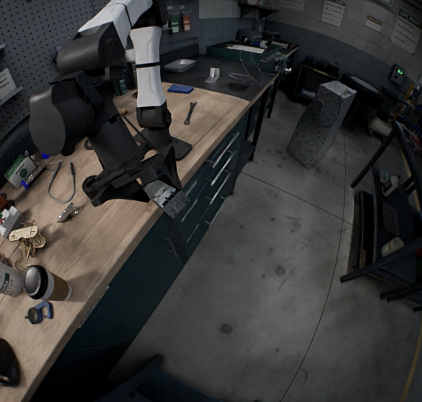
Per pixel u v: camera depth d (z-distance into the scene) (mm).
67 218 405
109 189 255
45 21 319
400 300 872
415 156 668
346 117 2207
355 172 1725
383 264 708
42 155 522
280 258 1222
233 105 706
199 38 1172
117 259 355
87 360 421
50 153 146
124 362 791
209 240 1313
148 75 362
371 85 1729
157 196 307
